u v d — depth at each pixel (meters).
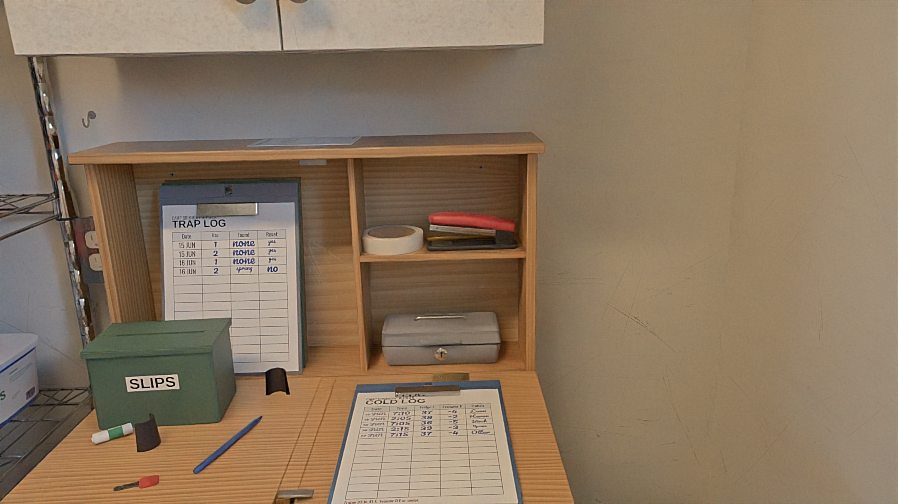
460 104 1.130
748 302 1.130
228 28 0.847
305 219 1.174
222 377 0.999
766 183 1.056
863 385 0.826
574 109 1.134
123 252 1.107
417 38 0.852
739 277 1.162
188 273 1.126
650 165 1.160
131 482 0.852
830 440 0.901
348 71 1.114
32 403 1.273
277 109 1.130
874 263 0.798
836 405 0.884
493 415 0.975
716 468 1.290
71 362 1.252
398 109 1.131
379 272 1.202
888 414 0.782
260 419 0.985
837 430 0.884
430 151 0.996
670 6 1.091
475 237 1.159
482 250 1.092
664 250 1.202
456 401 1.017
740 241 1.154
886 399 0.784
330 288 1.209
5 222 1.179
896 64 0.753
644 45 1.107
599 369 1.264
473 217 1.082
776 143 1.022
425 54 1.108
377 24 0.847
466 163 1.150
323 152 0.996
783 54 0.996
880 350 0.792
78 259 1.151
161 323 1.030
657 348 1.253
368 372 1.128
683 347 1.253
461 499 0.793
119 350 0.939
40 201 1.064
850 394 0.853
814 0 0.913
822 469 0.923
